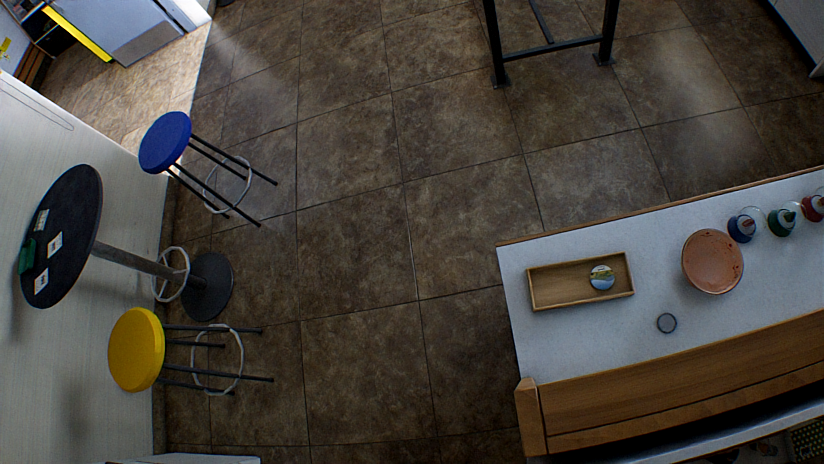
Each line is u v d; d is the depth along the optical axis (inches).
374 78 94.28
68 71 160.54
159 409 77.19
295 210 86.86
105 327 69.81
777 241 30.15
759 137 64.99
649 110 73.21
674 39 77.10
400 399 67.38
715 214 32.76
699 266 31.32
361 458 65.25
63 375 57.58
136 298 79.93
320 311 77.07
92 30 115.59
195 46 124.70
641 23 80.71
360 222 81.46
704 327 29.95
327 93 96.72
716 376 13.36
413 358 69.37
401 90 90.70
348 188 85.05
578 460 15.57
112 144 80.40
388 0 104.05
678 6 79.79
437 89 88.11
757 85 68.27
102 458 59.69
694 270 31.29
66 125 68.03
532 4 80.80
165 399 79.59
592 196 70.73
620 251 34.29
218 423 74.32
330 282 78.64
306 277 80.44
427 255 75.33
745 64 70.51
